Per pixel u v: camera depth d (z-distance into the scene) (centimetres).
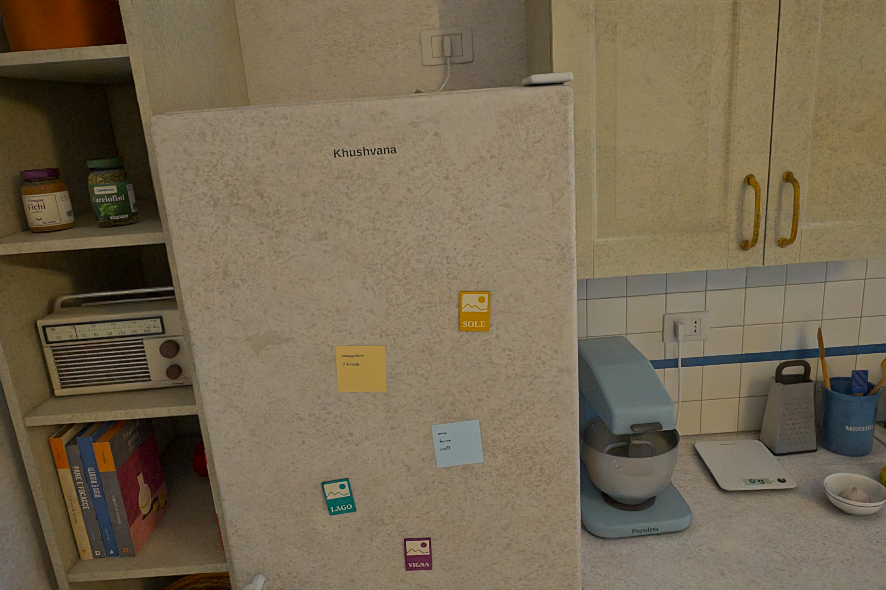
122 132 153.3
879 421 178.4
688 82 122.3
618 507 143.1
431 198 95.6
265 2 147.6
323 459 107.0
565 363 103.1
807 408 163.2
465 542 111.8
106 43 106.3
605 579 127.5
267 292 99.1
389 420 105.3
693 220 129.8
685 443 174.5
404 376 103.2
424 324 100.9
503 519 110.7
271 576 113.1
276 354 101.9
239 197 95.1
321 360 102.3
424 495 109.2
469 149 93.8
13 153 116.6
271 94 153.1
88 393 121.0
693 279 166.2
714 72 122.0
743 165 126.6
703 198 128.3
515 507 110.1
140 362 119.9
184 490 148.6
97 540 126.0
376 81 152.7
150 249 161.0
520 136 93.4
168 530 134.3
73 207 134.3
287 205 95.5
